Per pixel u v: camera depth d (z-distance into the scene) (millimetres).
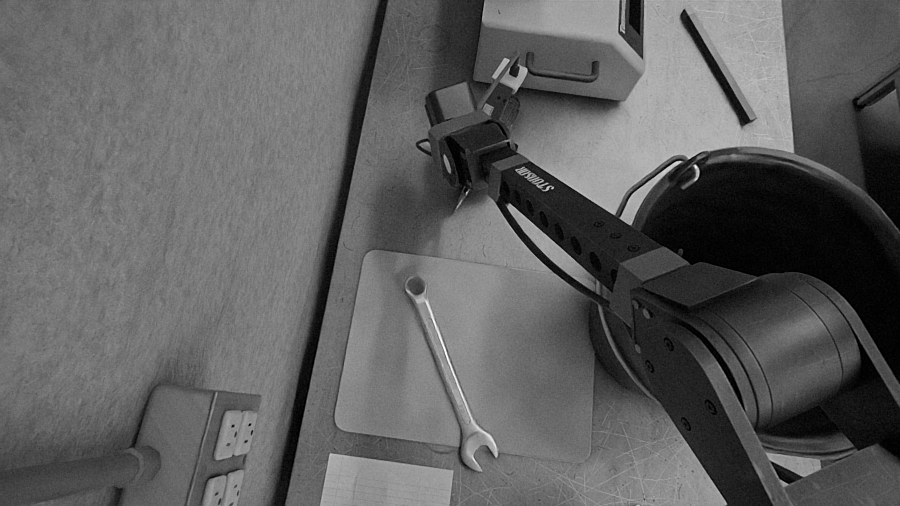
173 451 347
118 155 298
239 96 462
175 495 339
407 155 833
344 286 764
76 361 287
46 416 271
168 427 351
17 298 242
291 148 631
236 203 495
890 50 2027
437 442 701
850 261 577
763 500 224
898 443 240
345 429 702
